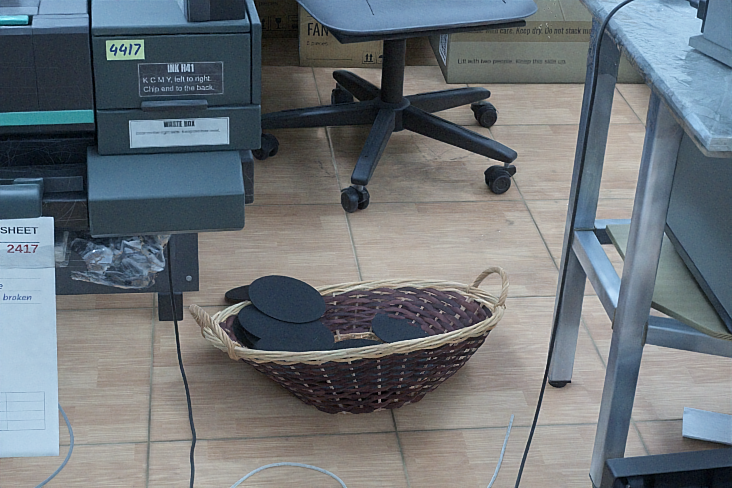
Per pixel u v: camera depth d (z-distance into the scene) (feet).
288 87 10.982
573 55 11.185
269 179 9.455
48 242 4.282
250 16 4.209
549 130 10.434
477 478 6.602
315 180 9.473
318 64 11.386
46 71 4.097
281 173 9.549
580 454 6.809
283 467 6.612
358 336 7.692
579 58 11.205
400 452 6.759
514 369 7.466
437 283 7.901
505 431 6.953
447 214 9.097
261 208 9.056
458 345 6.864
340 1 8.574
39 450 4.666
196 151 4.331
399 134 10.242
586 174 6.640
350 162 9.761
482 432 6.937
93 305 7.870
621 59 11.254
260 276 8.252
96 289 7.595
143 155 4.299
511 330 7.826
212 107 4.266
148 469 6.553
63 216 4.260
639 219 5.745
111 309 7.839
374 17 8.423
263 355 6.648
